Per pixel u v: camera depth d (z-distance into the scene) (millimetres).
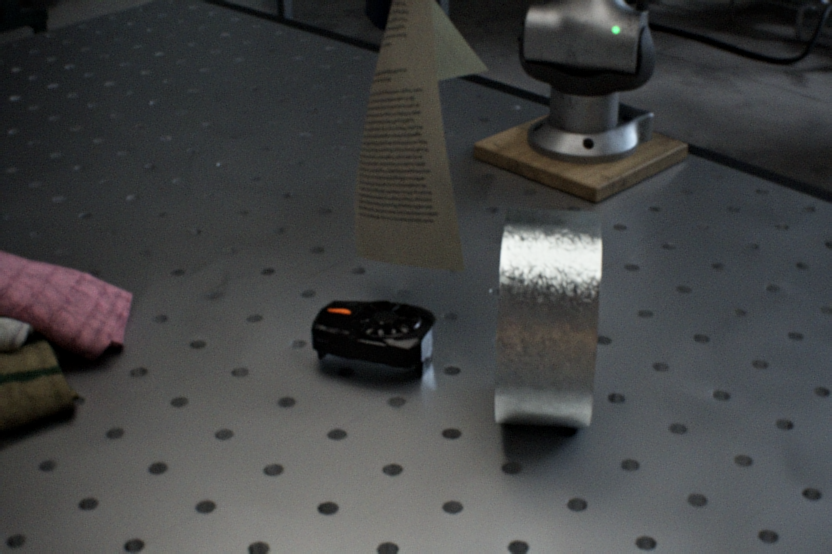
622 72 1047
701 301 885
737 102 3880
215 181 1089
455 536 654
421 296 896
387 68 794
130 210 1036
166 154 1150
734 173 1099
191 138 1186
